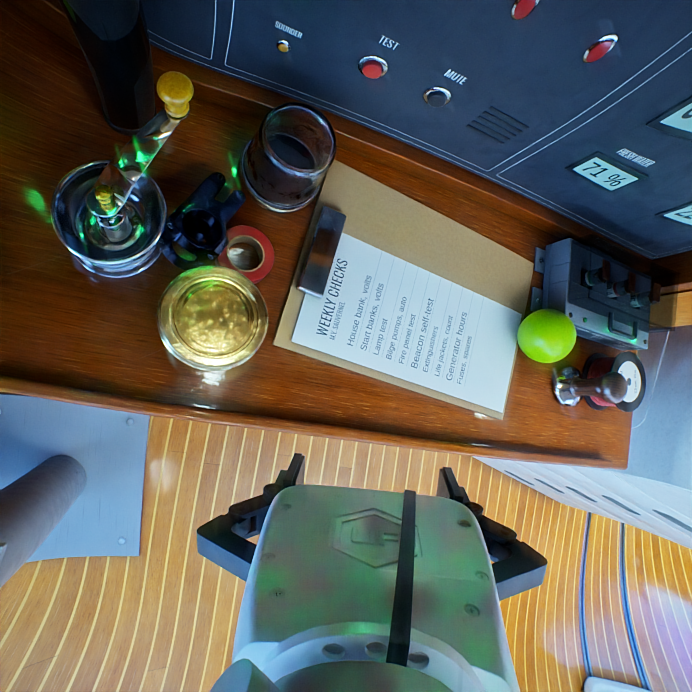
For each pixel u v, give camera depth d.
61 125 0.372
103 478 1.141
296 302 0.443
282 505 0.194
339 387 0.460
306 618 0.128
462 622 0.128
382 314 0.479
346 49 0.345
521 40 0.313
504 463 1.410
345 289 0.464
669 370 0.865
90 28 0.280
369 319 0.472
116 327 0.382
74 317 0.369
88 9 0.269
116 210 0.313
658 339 0.916
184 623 1.201
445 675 0.110
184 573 1.213
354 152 0.480
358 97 0.406
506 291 0.550
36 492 0.776
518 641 1.664
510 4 0.292
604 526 1.893
